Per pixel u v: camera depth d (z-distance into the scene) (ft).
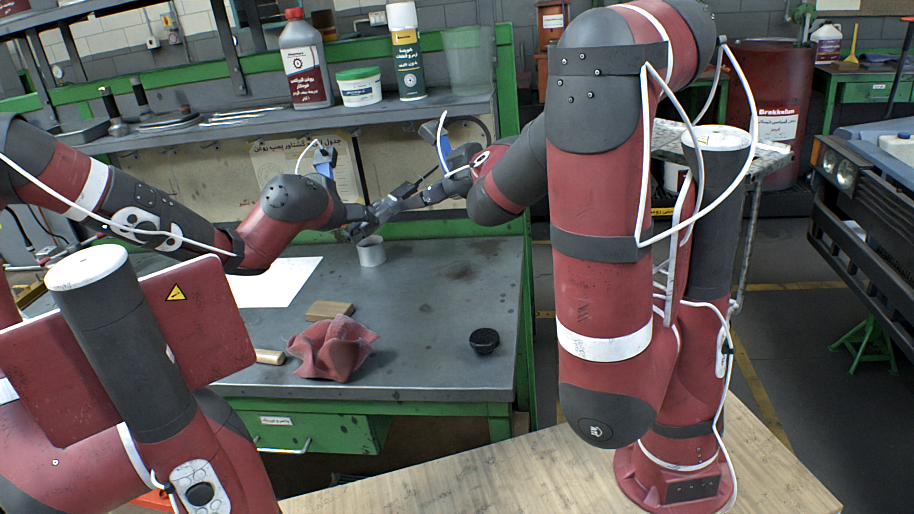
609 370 1.851
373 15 11.870
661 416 2.640
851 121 11.785
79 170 2.096
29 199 2.009
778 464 2.941
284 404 3.609
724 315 2.348
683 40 1.588
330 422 3.660
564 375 2.013
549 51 1.548
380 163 4.731
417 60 3.828
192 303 1.938
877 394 6.370
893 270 5.050
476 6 11.554
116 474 1.986
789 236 10.107
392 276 4.575
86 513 1.961
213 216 5.227
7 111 5.002
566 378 2.003
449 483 3.117
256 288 4.641
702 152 1.982
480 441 5.645
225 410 2.320
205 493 2.000
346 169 4.795
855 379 6.652
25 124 1.948
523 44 11.492
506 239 4.948
